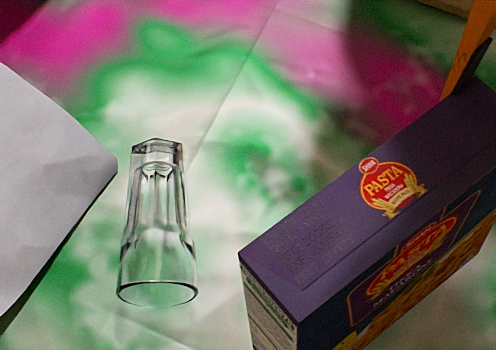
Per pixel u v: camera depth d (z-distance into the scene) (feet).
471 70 1.093
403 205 1.037
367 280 1.042
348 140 1.674
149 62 1.758
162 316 1.534
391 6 1.805
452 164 1.063
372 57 1.753
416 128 1.093
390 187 1.051
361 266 1.001
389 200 1.042
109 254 1.585
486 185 1.100
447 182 1.052
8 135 1.545
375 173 1.063
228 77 1.739
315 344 1.111
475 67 1.105
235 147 1.673
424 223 1.027
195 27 1.791
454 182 1.052
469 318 1.522
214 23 1.795
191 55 1.763
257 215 1.612
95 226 1.609
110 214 1.618
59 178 1.570
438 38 1.769
